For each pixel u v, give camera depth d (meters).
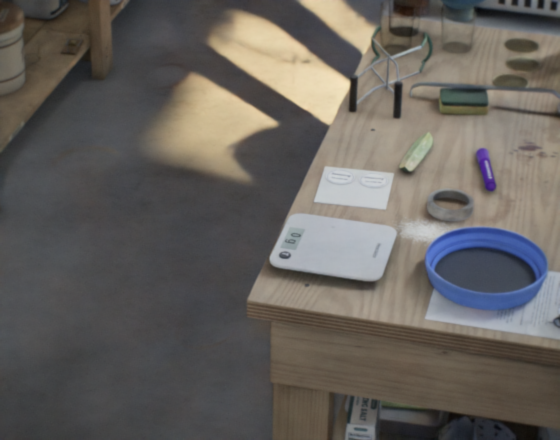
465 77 2.756
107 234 3.875
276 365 2.218
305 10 5.088
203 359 3.429
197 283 3.690
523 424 2.903
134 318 3.561
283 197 4.042
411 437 2.868
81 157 4.214
